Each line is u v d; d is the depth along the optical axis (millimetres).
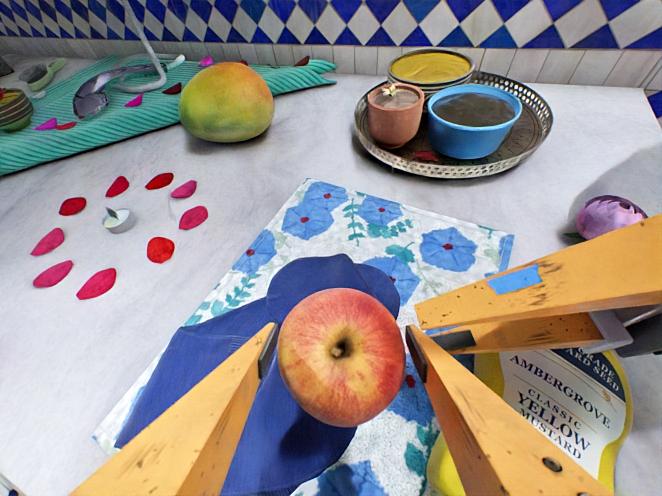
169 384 255
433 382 109
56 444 248
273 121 547
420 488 201
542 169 387
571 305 95
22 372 291
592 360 196
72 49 915
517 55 507
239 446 218
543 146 415
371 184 407
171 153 517
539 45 486
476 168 374
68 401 269
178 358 267
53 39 913
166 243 373
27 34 942
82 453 241
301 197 400
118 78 603
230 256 354
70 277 362
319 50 627
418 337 133
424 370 117
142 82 675
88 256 381
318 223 366
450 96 408
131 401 258
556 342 157
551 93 498
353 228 355
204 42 720
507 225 336
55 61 881
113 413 254
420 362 120
